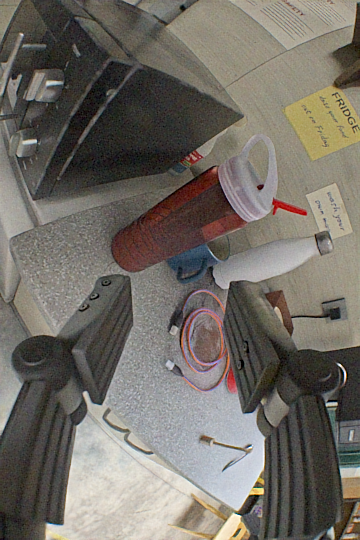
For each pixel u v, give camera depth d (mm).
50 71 131
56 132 186
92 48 113
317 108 376
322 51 263
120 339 72
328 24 184
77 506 658
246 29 338
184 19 399
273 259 374
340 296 553
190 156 520
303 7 183
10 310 875
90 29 106
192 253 349
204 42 430
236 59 420
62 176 273
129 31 152
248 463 414
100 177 355
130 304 85
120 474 932
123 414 260
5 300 791
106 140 246
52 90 146
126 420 261
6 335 828
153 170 468
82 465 822
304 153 464
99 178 357
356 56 205
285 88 398
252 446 430
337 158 411
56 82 141
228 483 346
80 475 784
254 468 427
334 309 560
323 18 177
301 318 672
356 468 670
